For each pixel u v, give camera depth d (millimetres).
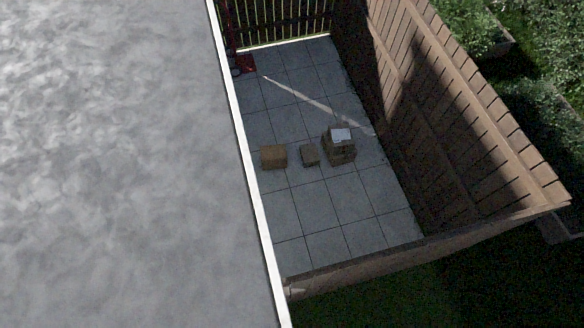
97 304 582
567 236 3170
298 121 4144
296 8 4376
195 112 782
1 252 625
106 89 814
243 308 579
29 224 650
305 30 4752
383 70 3476
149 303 583
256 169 3819
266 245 622
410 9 2691
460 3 4548
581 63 4106
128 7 960
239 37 4543
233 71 4371
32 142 740
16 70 841
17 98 799
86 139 744
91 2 969
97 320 570
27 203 671
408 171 3395
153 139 745
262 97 4326
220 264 615
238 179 698
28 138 745
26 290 593
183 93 809
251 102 4286
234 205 670
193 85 821
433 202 3115
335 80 4469
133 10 953
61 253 624
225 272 608
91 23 926
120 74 837
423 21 2564
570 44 4168
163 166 712
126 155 725
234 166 713
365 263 1623
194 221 654
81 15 942
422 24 2581
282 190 3693
